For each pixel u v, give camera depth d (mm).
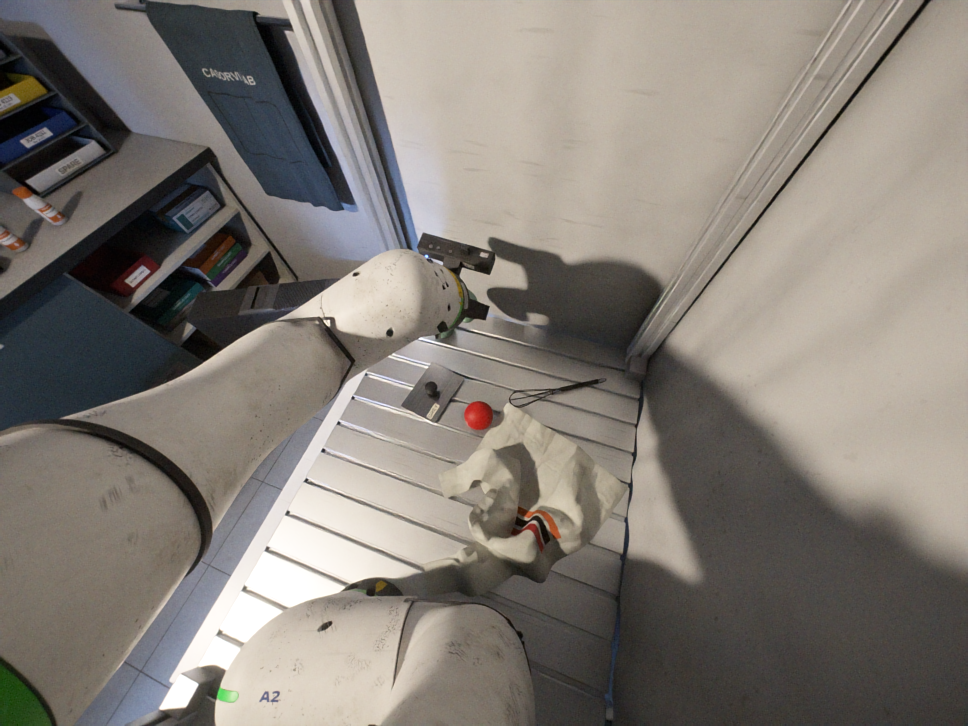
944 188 208
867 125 286
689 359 539
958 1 233
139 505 157
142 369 1347
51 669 119
